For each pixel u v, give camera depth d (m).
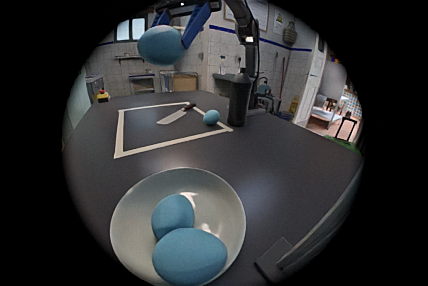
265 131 0.534
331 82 2.389
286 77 2.624
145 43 0.152
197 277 0.101
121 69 2.426
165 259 0.105
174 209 0.163
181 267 0.101
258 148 0.418
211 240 0.124
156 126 0.520
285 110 2.840
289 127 0.590
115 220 0.165
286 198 0.257
